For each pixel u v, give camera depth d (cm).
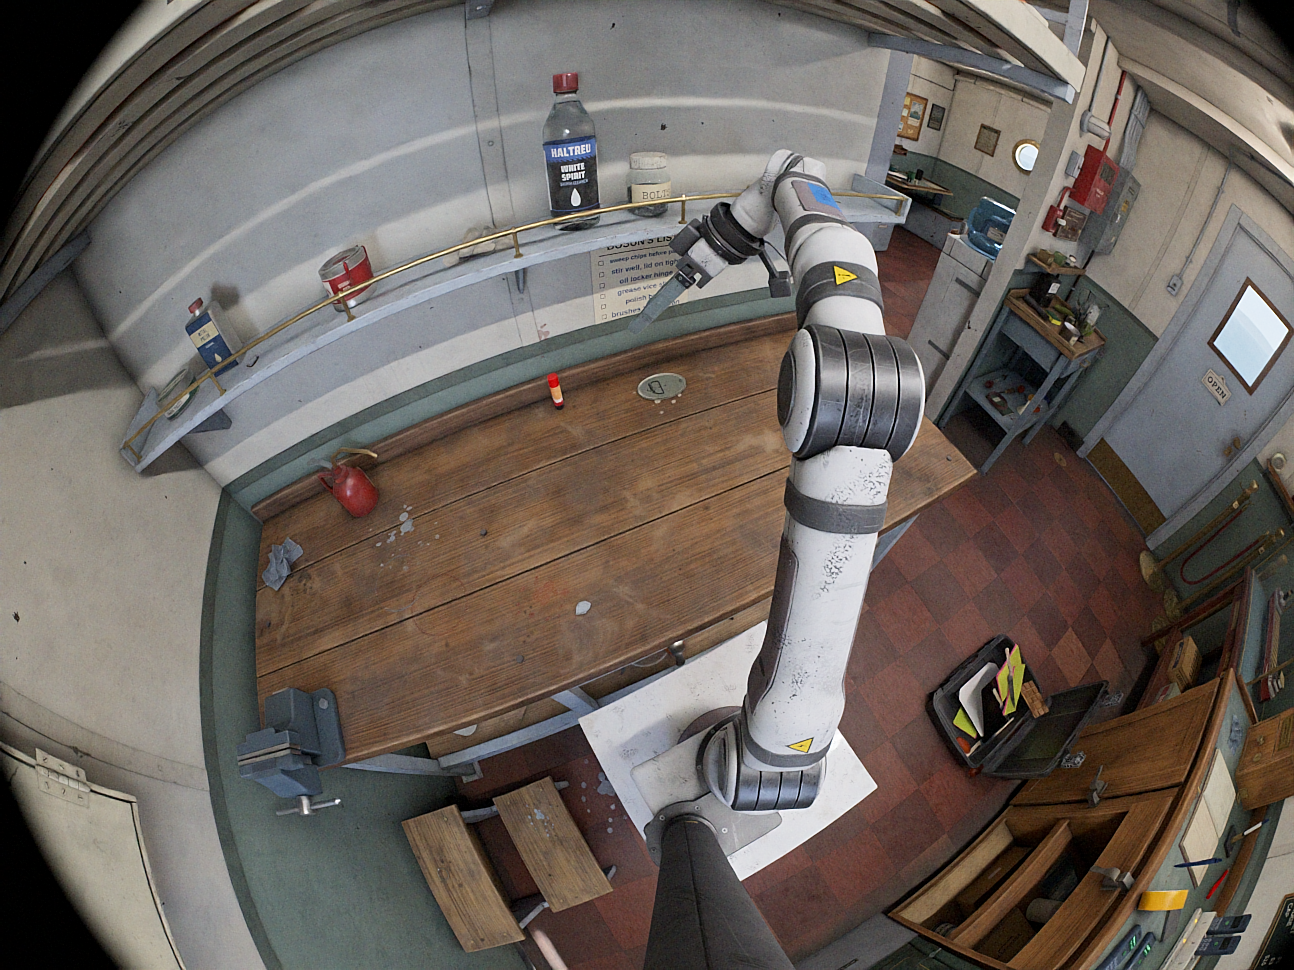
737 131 60.4
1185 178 72.7
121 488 24.8
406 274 49.1
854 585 22.3
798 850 106.7
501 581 65.4
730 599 65.6
